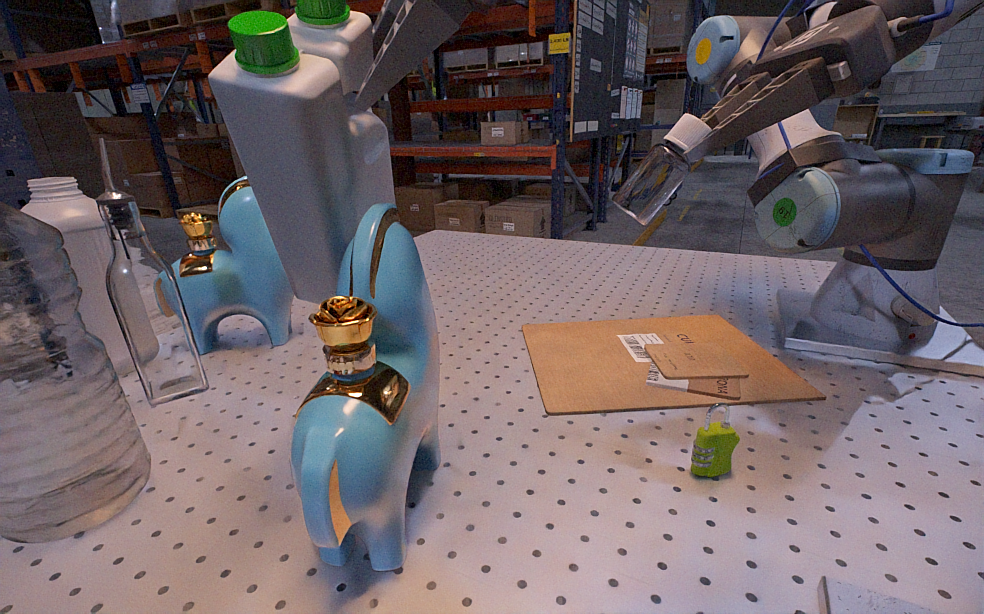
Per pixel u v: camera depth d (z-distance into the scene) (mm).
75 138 5033
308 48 289
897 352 527
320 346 620
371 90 303
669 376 498
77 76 5852
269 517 352
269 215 328
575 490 367
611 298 749
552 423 448
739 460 393
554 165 3513
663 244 4009
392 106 5318
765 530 326
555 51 3223
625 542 321
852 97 9548
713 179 7746
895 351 529
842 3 352
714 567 301
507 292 790
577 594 287
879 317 549
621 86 4412
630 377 514
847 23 322
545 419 455
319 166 289
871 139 9651
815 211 471
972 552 305
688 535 325
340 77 299
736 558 307
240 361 588
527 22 4506
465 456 408
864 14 317
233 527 344
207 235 576
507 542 324
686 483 370
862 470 377
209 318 593
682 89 8405
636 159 10940
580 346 587
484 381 524
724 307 700
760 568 299
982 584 285
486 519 343
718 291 763
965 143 9049
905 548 310
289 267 370
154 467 408
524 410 470
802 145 502
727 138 353
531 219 3884
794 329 590
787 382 494
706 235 4253
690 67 618
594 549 317
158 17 4719
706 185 7140
